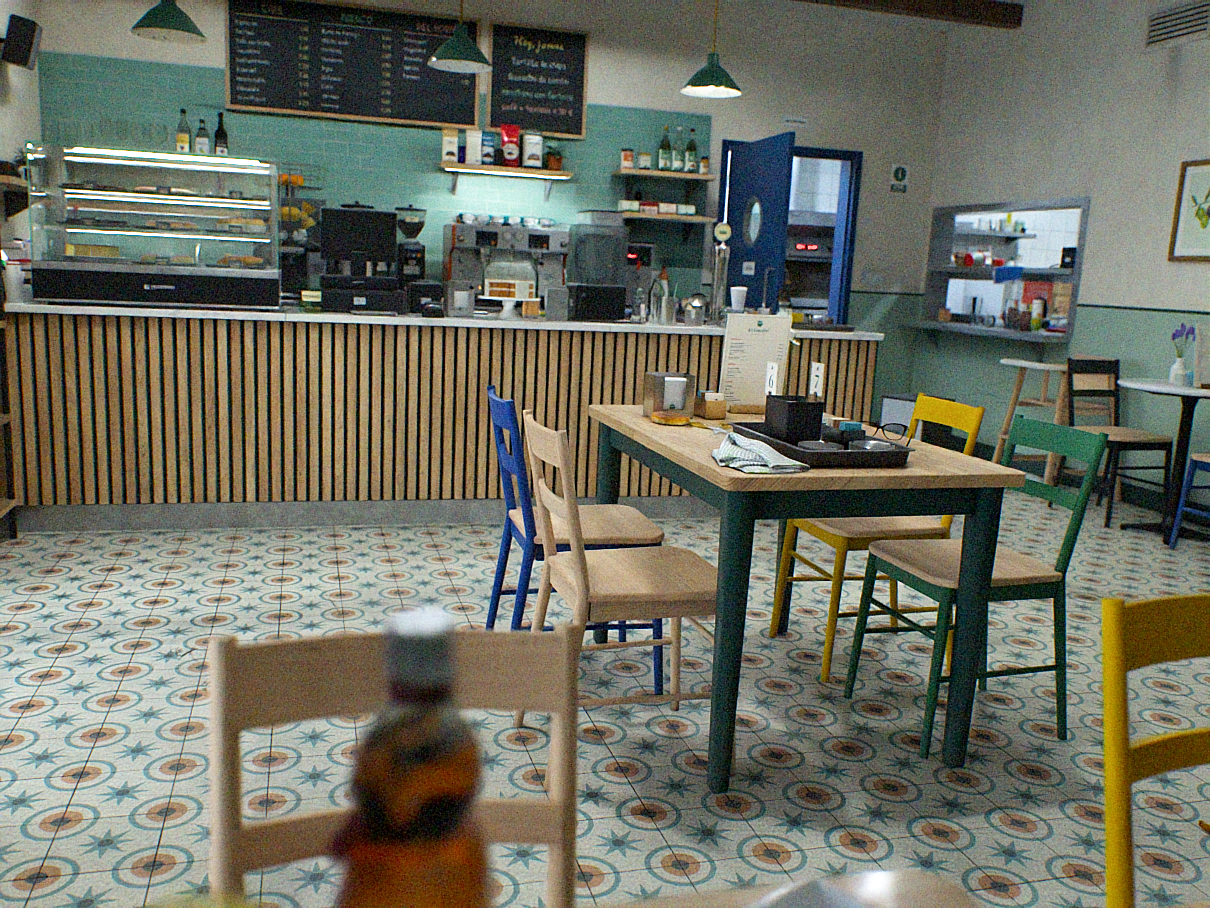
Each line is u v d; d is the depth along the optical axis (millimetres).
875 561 2810
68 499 4186
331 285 4510
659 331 4685
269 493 4402
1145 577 4312
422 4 6452
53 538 4087
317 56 6325
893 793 2376
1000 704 2916
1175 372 5007
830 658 3000
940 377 7570
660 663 2842
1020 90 6714
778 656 3201
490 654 985
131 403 4157
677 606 2329
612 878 1989
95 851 1993
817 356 4966
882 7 6413
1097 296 6068
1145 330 5723
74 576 3633
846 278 7595
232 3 6142
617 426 2867
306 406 4376
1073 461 6263
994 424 6979
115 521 4242
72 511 4189
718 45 7021
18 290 4011
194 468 4272
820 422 2430
